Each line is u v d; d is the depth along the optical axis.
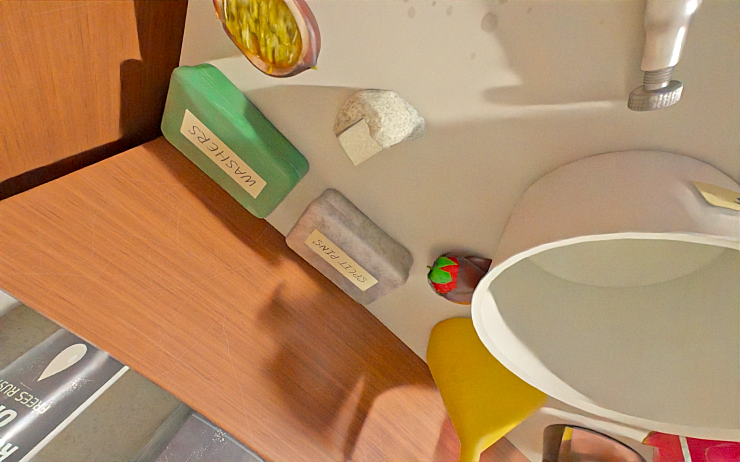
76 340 0.282
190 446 0.284
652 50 0.144
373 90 0.208
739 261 0.180
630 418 0.180
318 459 0.295
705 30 0.145
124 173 0.299
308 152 0.273
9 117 0.243
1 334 0.367
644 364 0.192
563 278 0.243
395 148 0.235
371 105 0.195
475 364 0.295
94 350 0.283
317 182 0.291
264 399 0.288
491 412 0.284
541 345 0.207
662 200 0.132
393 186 0.258
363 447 0.323
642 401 0.181
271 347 0.308
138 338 0.256
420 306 0.345
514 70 0.177
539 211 0.165
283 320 0.324
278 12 0.181
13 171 0.282
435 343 0.328
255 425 0.277
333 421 0.315
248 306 0.310
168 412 0.413
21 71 0.225
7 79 0.222
